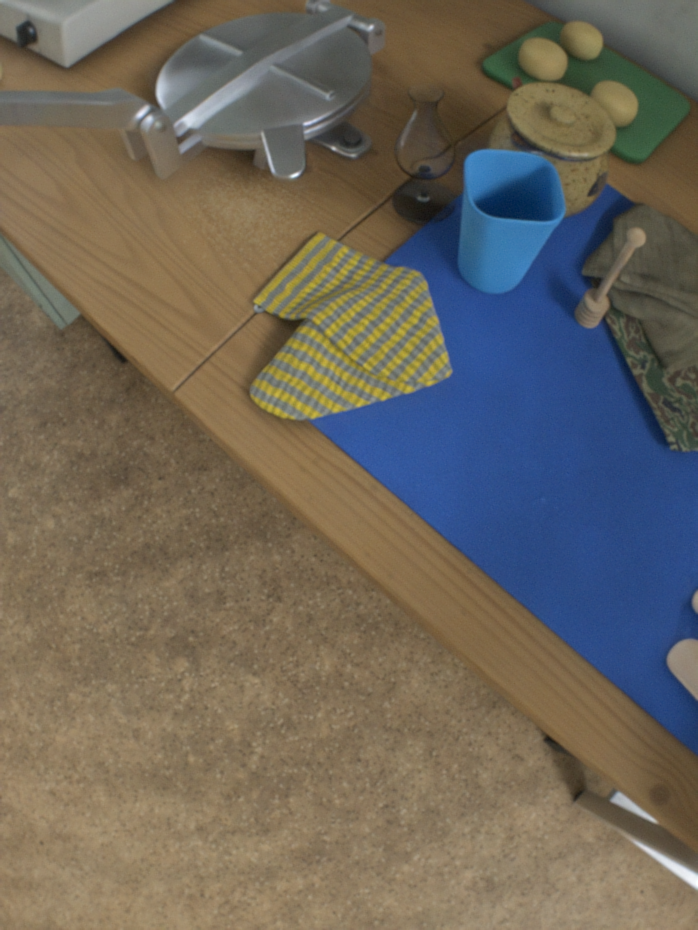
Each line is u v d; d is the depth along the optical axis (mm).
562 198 370
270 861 1104
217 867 1098
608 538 408
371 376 437
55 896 1057
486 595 401
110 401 1395
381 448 426
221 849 1110
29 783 1137
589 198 439
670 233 461
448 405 435
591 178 423
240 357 450
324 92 465
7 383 1413
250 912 1067
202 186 500
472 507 414
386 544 411
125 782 1149
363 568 409
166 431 1373
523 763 1163
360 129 519
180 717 1193
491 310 458
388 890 1085
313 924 1060
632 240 355
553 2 587
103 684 1210
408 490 418
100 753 1165
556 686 383
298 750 1176
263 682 1217
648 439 428
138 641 1238
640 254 465
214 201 494
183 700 1204
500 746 1175
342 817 1135
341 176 501
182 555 1292
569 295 463
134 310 464
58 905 1050
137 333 457
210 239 482
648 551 404
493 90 539
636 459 424
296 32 485
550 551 405
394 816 1135
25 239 489
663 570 400
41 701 1194
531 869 1092
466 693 1209
